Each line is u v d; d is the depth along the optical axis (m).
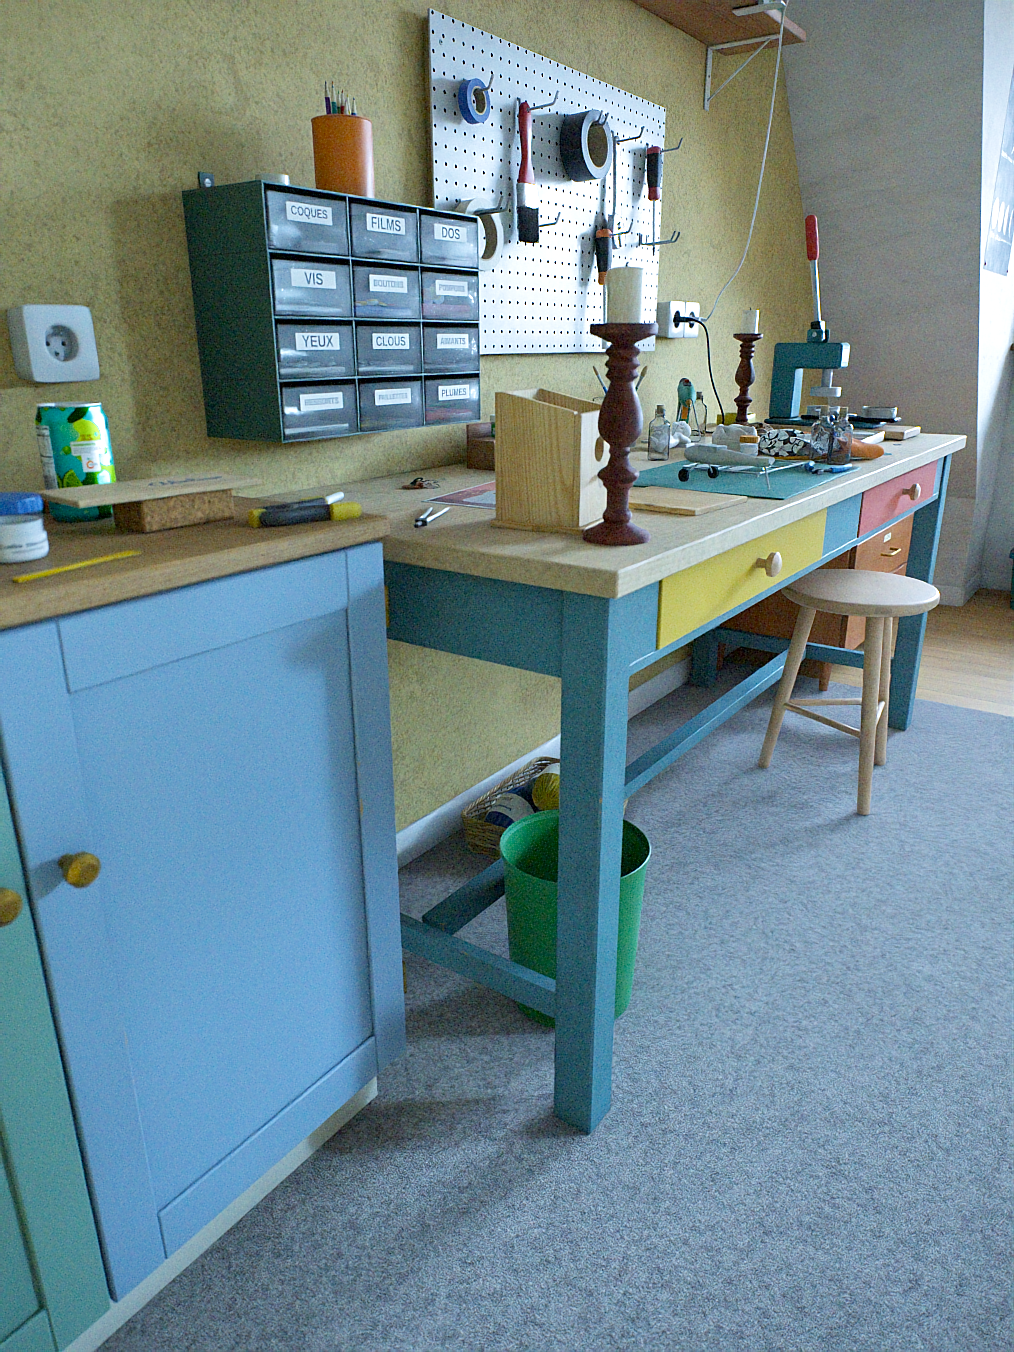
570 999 1.139
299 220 1.140
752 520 1.180
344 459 1.486
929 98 2.436
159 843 0.827
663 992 1.451
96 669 0.738
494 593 1.056
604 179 1.892
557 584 0.956
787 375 2.244
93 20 1.042
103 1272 0.861
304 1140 1.144
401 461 1.595
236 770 0.884
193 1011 0.898
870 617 1.911
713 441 1.929
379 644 1.007
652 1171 1.138
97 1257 0.851
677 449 1.937
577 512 1.079
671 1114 1.222
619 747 1.040
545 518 1.100
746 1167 1.143
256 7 1.205
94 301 1.106
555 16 1.702
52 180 1.040
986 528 3.752
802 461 1.653
